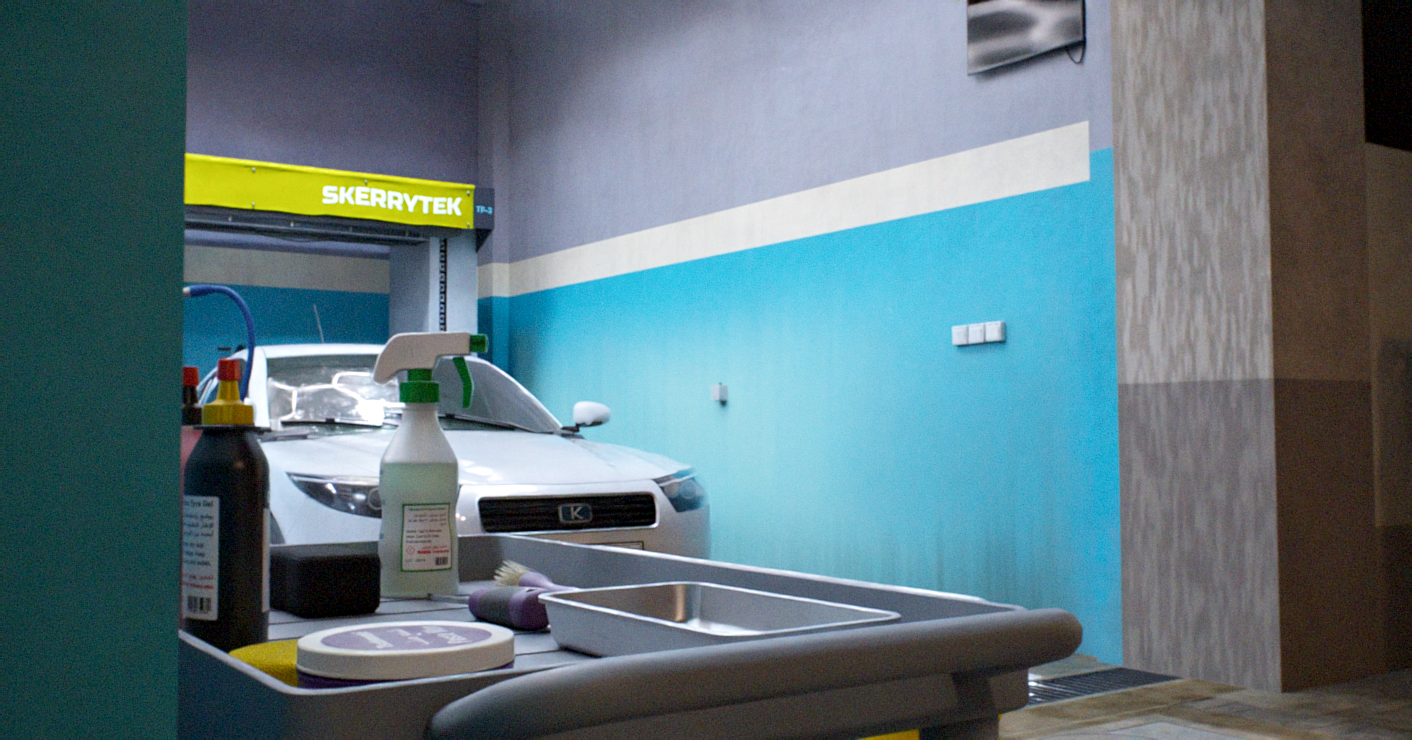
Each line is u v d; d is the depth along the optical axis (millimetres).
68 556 296
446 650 633
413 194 9120
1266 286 5078
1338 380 5302
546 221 10298
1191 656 5314
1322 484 5206
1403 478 5553
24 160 294
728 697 512
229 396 858
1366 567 5362
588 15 9813
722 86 8339
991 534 6359
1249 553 5112
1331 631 5199
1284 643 5015
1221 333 5236
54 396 295
